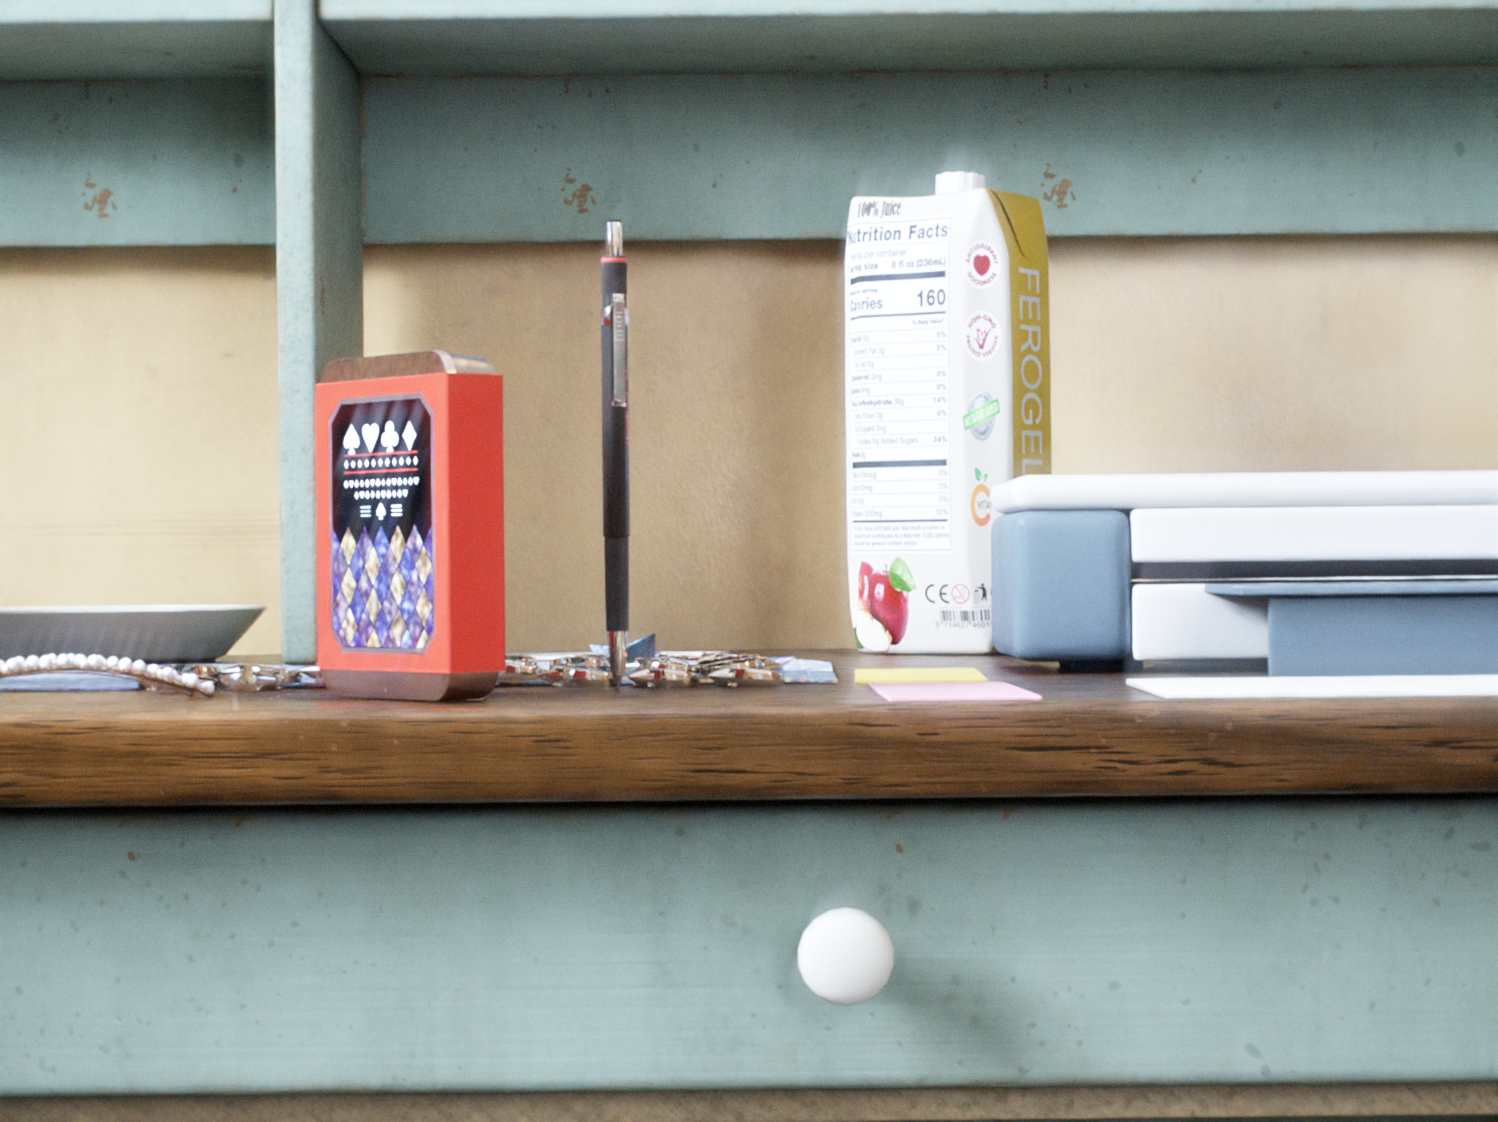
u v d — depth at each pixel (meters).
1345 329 1.524
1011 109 1.486
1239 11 1.330
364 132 1.485
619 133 1.485
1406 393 1.524
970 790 0.899
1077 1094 0.948
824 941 0.903
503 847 0.928
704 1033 0.928
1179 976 0.928
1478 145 1.486
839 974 0.902
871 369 1.364
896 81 1.486
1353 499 1.127
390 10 1.327
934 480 1.350
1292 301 1.524
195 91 1.485
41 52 1.402
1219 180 1.486
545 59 1.435
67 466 1.523
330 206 1.372
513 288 1.523
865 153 1.486
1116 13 1.330
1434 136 1.486
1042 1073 0.928
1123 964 0.928
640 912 0.928
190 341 1.523
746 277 1.523
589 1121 0.948
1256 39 1.400
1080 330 1.524
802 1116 0.948
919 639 1.360
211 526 1.523
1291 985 0.928
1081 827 0.928
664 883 0.928
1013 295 1.350
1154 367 1.524
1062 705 0.900
